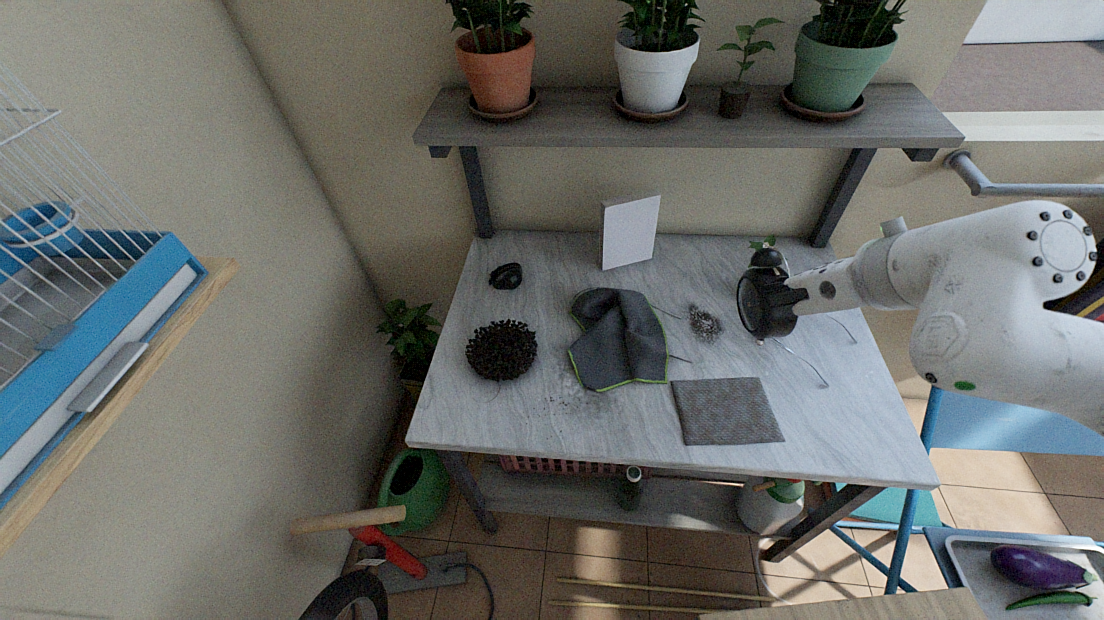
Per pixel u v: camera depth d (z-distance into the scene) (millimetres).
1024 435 844
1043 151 904
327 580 1261
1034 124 928
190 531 830
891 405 808
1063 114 948
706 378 864
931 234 380
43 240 443
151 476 753
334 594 753
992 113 966
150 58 724
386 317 1535
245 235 924
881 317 1307
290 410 1079
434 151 822
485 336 934
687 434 788
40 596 613
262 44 901
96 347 453
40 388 411
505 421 825
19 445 401
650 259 1091
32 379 405
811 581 1252
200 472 844
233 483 921
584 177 1055
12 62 562
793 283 524
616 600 1245
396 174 1103
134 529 730
